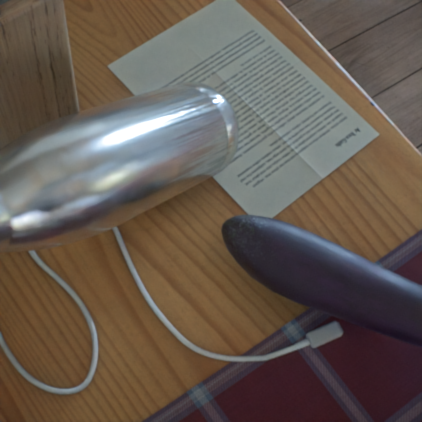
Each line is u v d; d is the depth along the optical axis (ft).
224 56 1.857
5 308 1.520
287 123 1.783
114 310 1.540
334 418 1.473
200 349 1.508
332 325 1.546
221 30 1.894
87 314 1.519
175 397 1.470
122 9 1.901
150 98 1.425
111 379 1.474
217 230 1.643
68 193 1.139
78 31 1.857
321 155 1.751
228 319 1.553
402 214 1.702
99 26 1.870
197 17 1.907
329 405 1.484
